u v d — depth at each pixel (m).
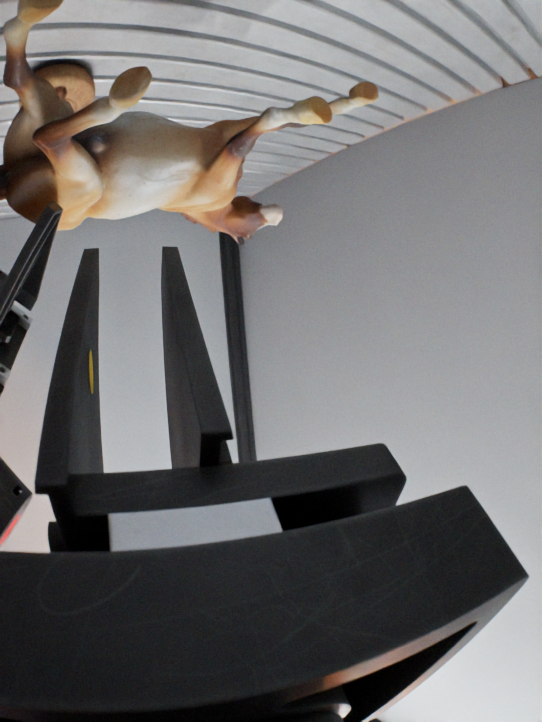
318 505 0.061
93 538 0.051
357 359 0.584
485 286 0.397
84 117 0.110
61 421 0.054
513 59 0.266
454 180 0.407
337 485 0.060
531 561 0.359
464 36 0.248
